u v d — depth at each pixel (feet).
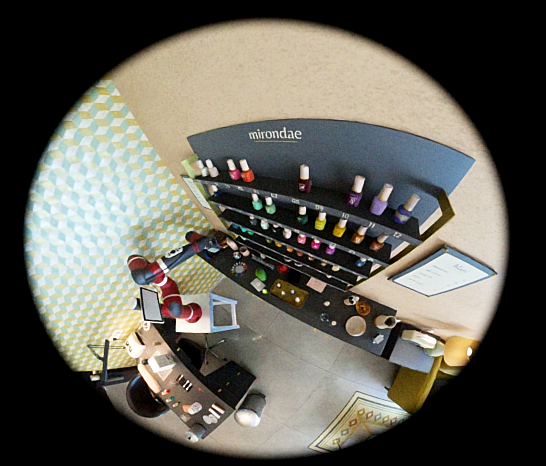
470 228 0.457
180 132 1.355
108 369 2.014
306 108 0.630
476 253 0.486
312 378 3.287
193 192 2.758
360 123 0.521
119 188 1.877
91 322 1.745
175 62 0.486
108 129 1.174
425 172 0.485
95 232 1.720
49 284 0.927
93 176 1.359
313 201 0.986
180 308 2.624
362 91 0.387
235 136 1.047
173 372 2.218
